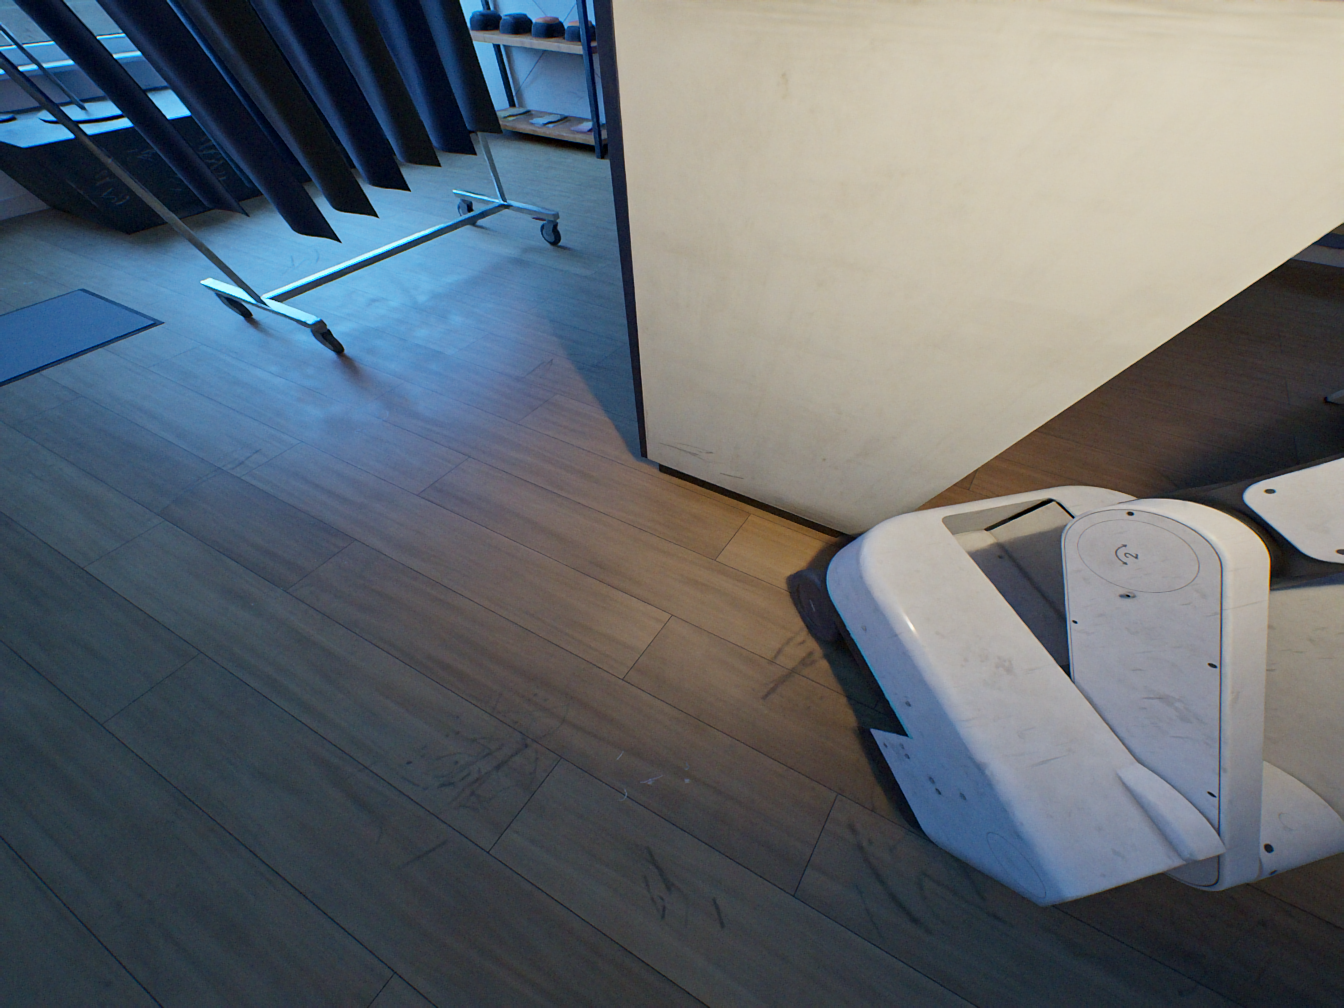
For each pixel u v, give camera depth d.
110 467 1.116
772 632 0.882
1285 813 0.425
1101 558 0.430
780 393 0.645
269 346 1.423
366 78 1.135
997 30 0.271
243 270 1.710
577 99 2.596
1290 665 0.430
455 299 1.603
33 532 1.001
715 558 0.981
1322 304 1.650
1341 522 0.306
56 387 1.294
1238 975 0.605
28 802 0.704
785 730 0.778
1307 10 0.223
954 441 0.577
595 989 0.590
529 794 0.718
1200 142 0.274
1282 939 0.626
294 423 1.217
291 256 1.781
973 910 0.641
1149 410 1.288
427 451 1.161
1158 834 0.413
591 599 0.920
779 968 0.604
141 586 0.926
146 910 0.631
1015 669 0.502
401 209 2.061
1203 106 0.262
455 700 0.801
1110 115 0.281
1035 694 0.486
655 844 0.682
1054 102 0.286
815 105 0.342
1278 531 0.337
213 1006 0.577
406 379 1.334
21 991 0.583
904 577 0.569
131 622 0.880
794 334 0.541
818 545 1.004
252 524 1.020
